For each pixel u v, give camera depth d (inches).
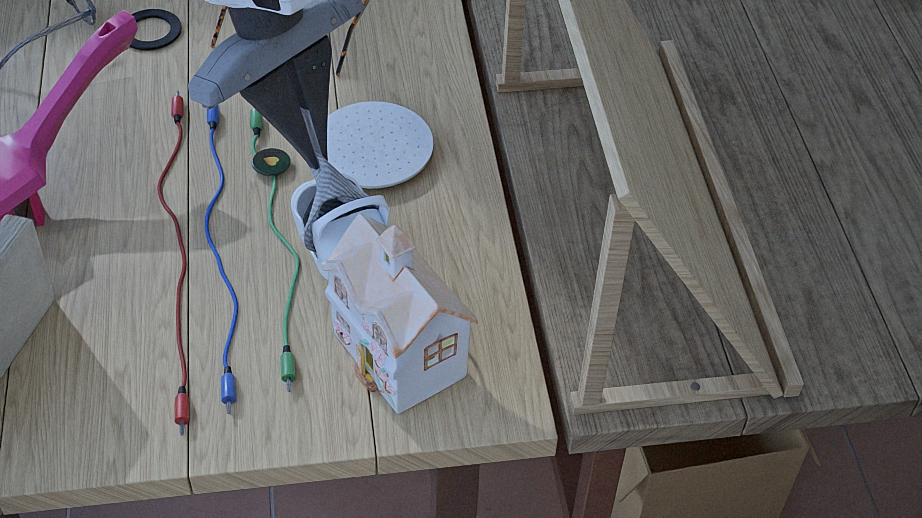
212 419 40.94
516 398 41.70
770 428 42.09
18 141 45.64
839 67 52.84
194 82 38.64
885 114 51.01
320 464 40.01
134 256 45.37
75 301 43.98
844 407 41.74
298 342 43.02
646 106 42.26
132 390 41.61
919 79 52.46
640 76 44.19
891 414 42.47
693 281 35.93
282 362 41.95
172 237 45.99
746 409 41.60
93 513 73.87
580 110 50.82
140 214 46.69
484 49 53.15
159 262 45.21
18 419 40.79
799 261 45.82
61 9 54.33
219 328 43.34
